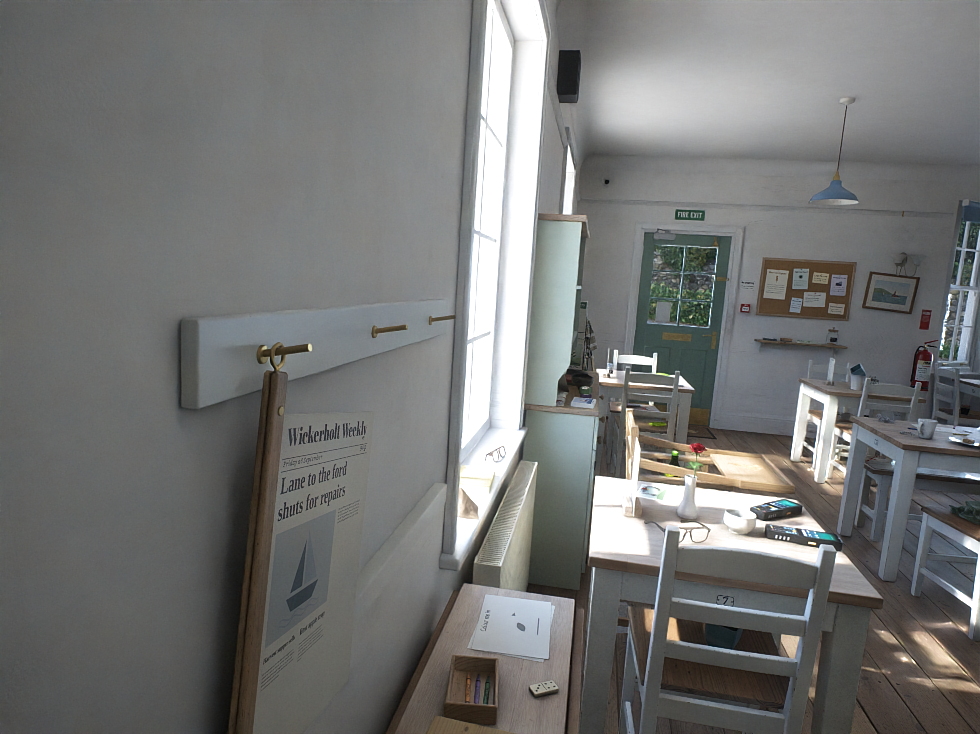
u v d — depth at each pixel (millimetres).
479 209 2158
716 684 1569
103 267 387
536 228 2598
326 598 695
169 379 457
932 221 6043
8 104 317
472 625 1256
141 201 414
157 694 475
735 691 1546
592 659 1642
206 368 472
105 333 394
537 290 2781
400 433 1038
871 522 4096
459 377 1376
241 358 518
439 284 1206
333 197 704
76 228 365
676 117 4840
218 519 535
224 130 496
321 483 654
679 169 6383
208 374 475
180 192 451
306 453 613
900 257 5982
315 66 636
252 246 550
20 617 351
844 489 3815
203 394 471
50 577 368
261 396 587
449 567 1417
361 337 781
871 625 2783
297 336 612
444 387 1322
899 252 6130
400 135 909
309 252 658
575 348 3825
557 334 2790
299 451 598
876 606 1468
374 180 823
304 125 624
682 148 5874
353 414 729
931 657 2559
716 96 4262
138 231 414
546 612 1321
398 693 1169
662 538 1733
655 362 5311
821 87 3947
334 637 729
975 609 2702
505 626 1257
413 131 967
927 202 6030
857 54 3386
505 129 2467
